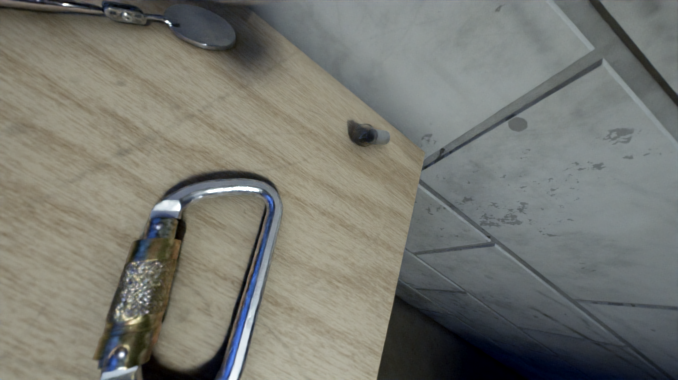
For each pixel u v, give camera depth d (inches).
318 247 5.08
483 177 10.26
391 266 5.86
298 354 3.94
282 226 4.89
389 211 6.80
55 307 2.87
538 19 5.69
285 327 4.03
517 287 16.66
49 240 3.11
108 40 4.88
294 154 5.99
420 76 8.05
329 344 4.26
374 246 5.89
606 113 6.54
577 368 24.92
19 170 3.28
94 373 2.78
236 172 4.94
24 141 3.45
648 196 7.78
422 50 7.38
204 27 6.26
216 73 5.95
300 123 6.65
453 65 7.32
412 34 7.16
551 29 5.72
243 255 4.24
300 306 4.32
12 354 2.57
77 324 2.89
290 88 7.16
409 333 34.07
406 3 6.62
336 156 6.76
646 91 5.93
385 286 5.49
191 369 3.21
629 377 20.27
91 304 3.03
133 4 5.65
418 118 9.39
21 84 3.76
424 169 11.52
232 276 3.99
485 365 38.47
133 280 2.89
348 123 7.84
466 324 30.60
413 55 7.62
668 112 6.05
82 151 3.75
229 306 3.77
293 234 4.93
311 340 4.14
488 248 14.42
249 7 8.92
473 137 9.08
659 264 9.71
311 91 7.64
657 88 5.80
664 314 11.97
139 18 5.20
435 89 8.17
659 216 8.14
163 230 3.39
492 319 24.46
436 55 7.32
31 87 3.81
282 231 4.84
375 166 7.48
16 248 2.93
